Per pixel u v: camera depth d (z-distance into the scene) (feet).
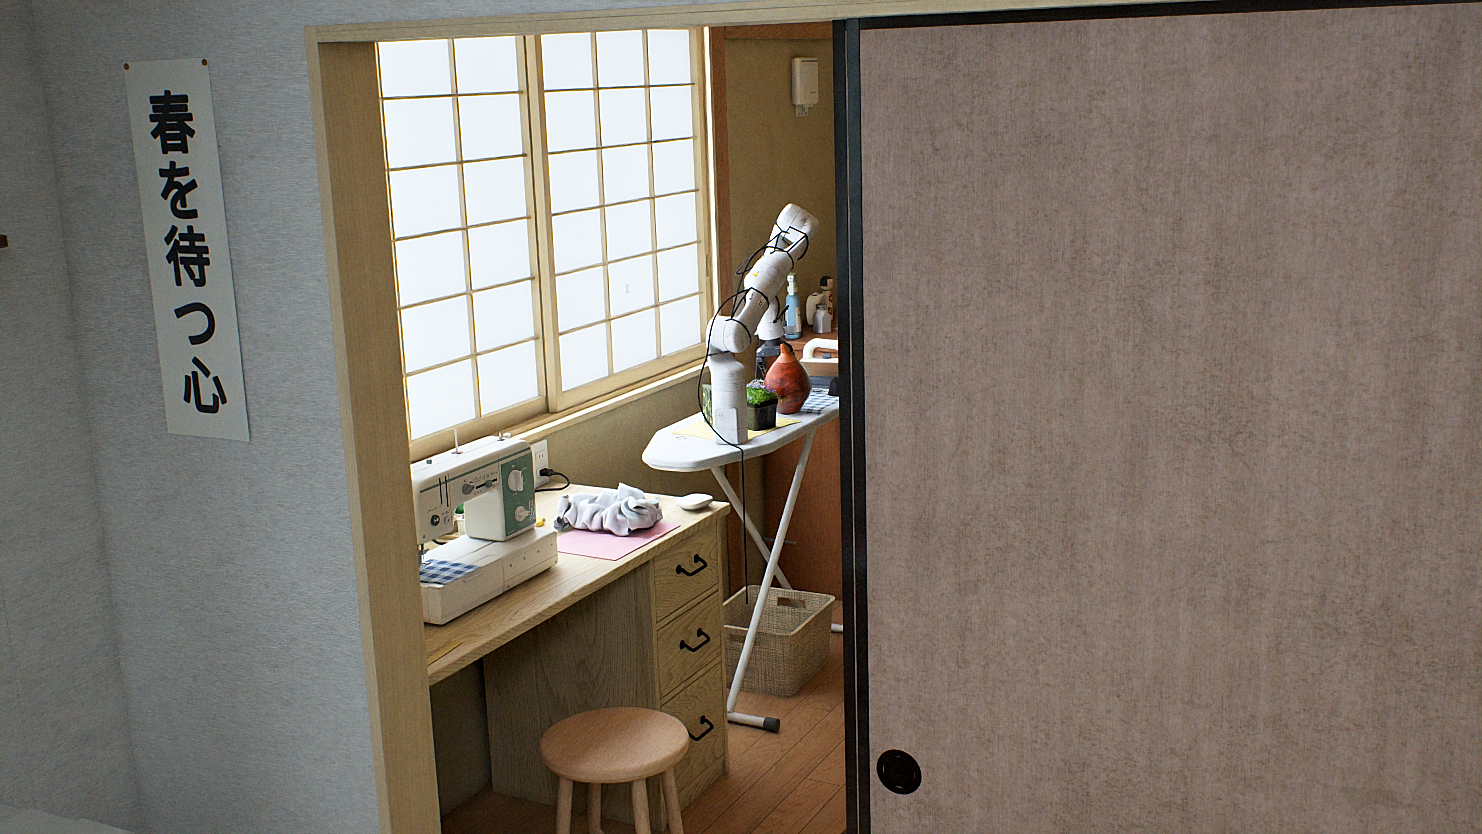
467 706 12.122
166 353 8.223
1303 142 5.445
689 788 11.954
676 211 14.779
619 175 13.799
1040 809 6.521
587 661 11.580
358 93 7.537
